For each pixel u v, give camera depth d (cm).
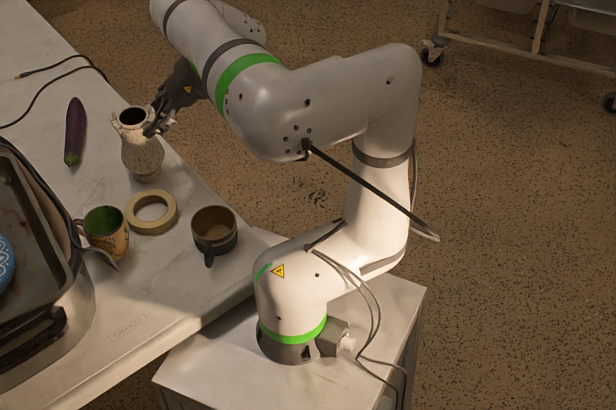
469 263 254.9
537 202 270.5
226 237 163.8
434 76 315.6
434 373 229.7
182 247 169.6
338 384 153.9
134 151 174.0
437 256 257.2
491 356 232.6
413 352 181.3
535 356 232.0
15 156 159.6
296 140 111.7
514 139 290.8
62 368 151.4
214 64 122.1
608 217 265.0
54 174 185.3
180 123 303.6
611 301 243.3
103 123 196.2
